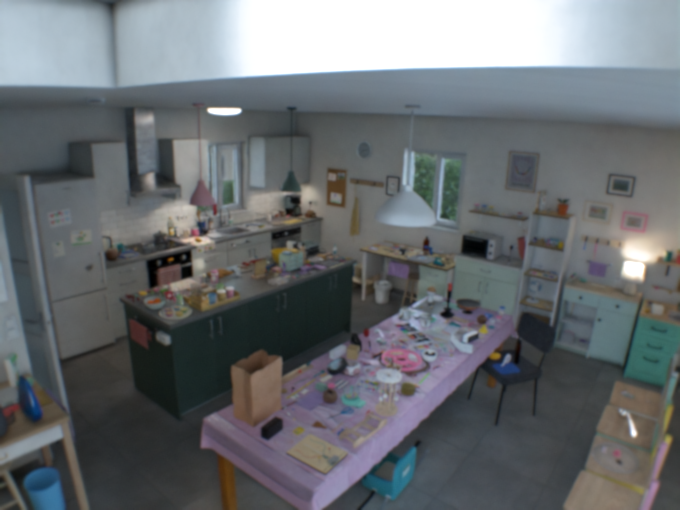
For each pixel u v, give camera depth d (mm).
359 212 7014
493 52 812
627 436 3001
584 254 5136
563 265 5019
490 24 803
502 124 5416
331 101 2831
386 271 6930
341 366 3142
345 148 6927
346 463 2356
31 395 2411
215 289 4166
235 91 1953
